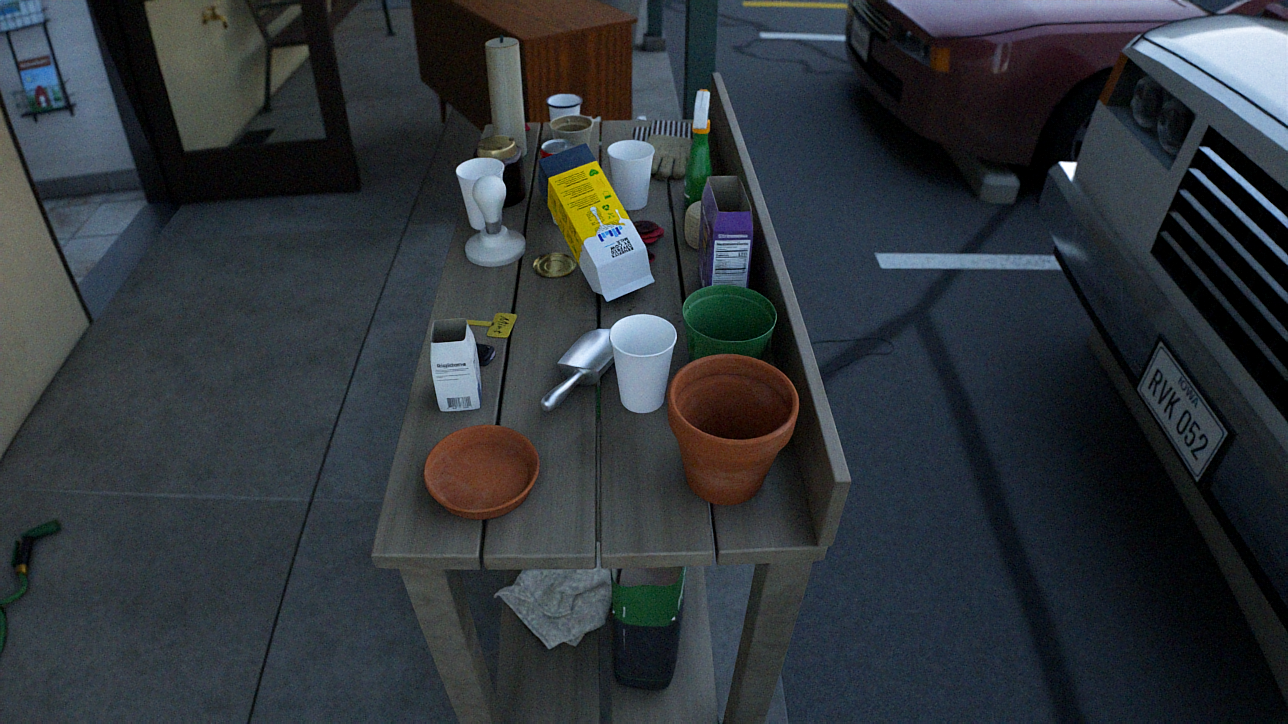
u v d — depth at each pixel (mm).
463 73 3321
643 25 5215
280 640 1751
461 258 1423
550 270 1388
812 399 960
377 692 1660
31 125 3307
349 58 4883
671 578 1362
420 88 4383
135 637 1725
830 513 892
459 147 3747
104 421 2315
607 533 957
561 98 1766
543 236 1475
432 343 1049
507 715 1404
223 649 1721
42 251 2418
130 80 3050
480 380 1137
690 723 1391
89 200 3529
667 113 4020
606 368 1146
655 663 1367
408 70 4633
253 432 2287
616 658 1396
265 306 2781
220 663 1691
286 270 2960
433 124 3973
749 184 1377
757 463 919
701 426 1024
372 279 2897
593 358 1200
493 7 3020
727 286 1144
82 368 2520
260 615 1801
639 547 940
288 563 1925
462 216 1538
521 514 980
